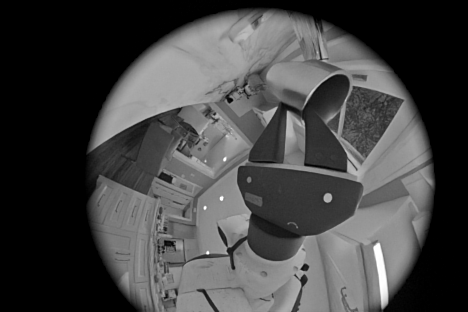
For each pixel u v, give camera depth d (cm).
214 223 203.5
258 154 7.7
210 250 172.7
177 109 74.9
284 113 7.0
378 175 10.2
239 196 189.0
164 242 101.7
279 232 5.1
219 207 215.3
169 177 213.8
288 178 5.5
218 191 247.5
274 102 77.0
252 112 114.5
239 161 215.4
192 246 193.8
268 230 5.3
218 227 9.6
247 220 12.6
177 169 161.1
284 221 5.5
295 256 5.4
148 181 100.5
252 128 144.8
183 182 388.1
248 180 7.8
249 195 7.8
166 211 289.8
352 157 27.0
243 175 8.5
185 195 262.3
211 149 532.4
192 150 469.9
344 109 15.1
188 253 160.9
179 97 8.5
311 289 39.3
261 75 39.1
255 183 7.4
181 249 141.2
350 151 27.7
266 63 16.9
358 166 24.2
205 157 567.3
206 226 221.7
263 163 8.3
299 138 83.2
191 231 245.0
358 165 24.0
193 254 175.2
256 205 7.3
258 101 96.3
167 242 114.3
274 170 6.2
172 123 98.2
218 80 15.9
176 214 352.5
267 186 6.6
